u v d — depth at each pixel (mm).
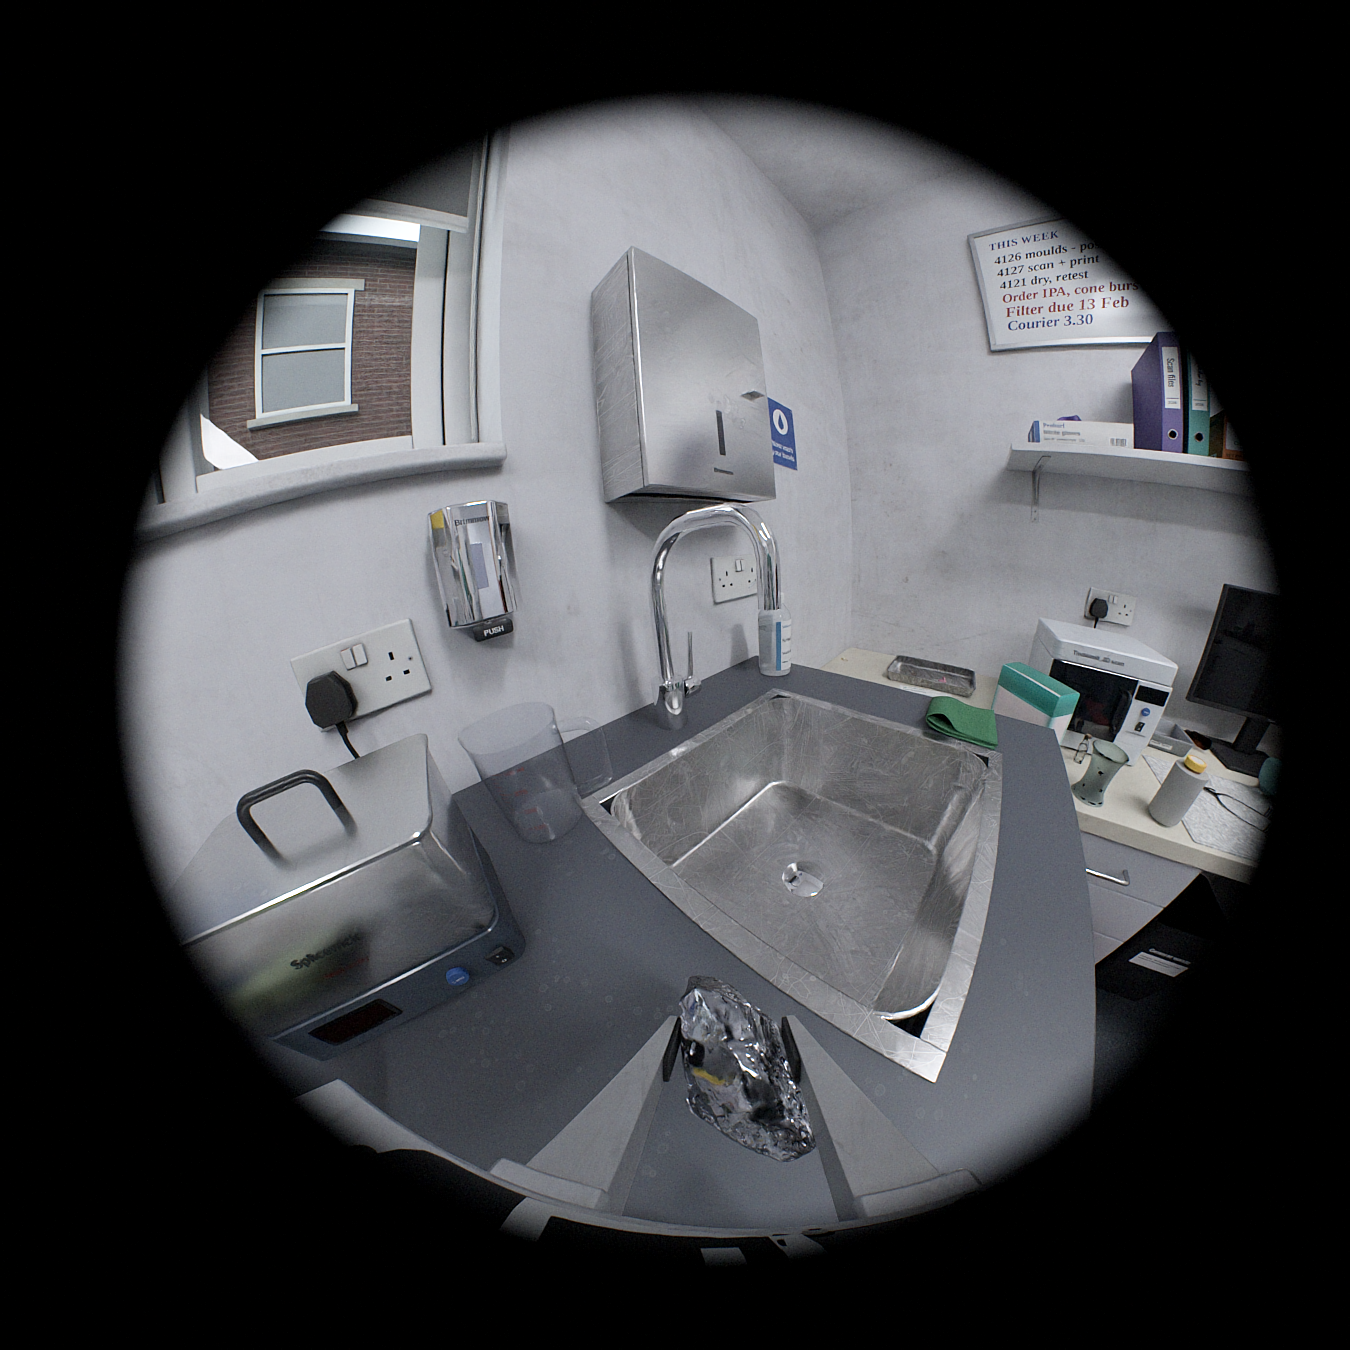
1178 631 331
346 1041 63
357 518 200
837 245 511
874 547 970
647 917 200
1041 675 403
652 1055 62
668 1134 69
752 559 637
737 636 671
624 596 465
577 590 410
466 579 251
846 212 411
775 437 616
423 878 110
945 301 441
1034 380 404
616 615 463
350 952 78
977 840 208
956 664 886
